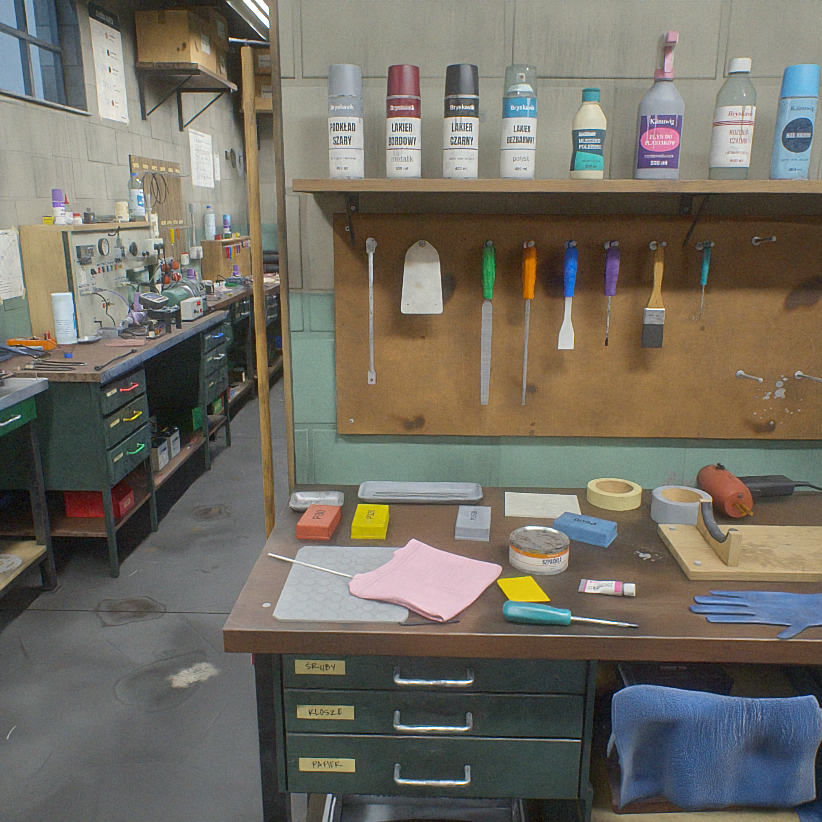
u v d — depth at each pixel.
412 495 1.584
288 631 1.088
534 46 1.423
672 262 1.503
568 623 1.096
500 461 1.642
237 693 2.353
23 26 3.670
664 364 1.557
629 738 1.037
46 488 2.999
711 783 1.045
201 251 5.989
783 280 1.506
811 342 1.537
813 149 1.459
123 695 2.341
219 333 4.422
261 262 1.587
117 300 3.938
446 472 1.652
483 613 1.135
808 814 1.243
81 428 2.929
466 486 1.619
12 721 2.221
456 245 1.506
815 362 1.547
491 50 1.428
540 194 1.495
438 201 1.503
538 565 1.249
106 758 2.074
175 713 2.259
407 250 1.511
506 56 1.431
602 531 1.360
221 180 6.689
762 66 1.421
